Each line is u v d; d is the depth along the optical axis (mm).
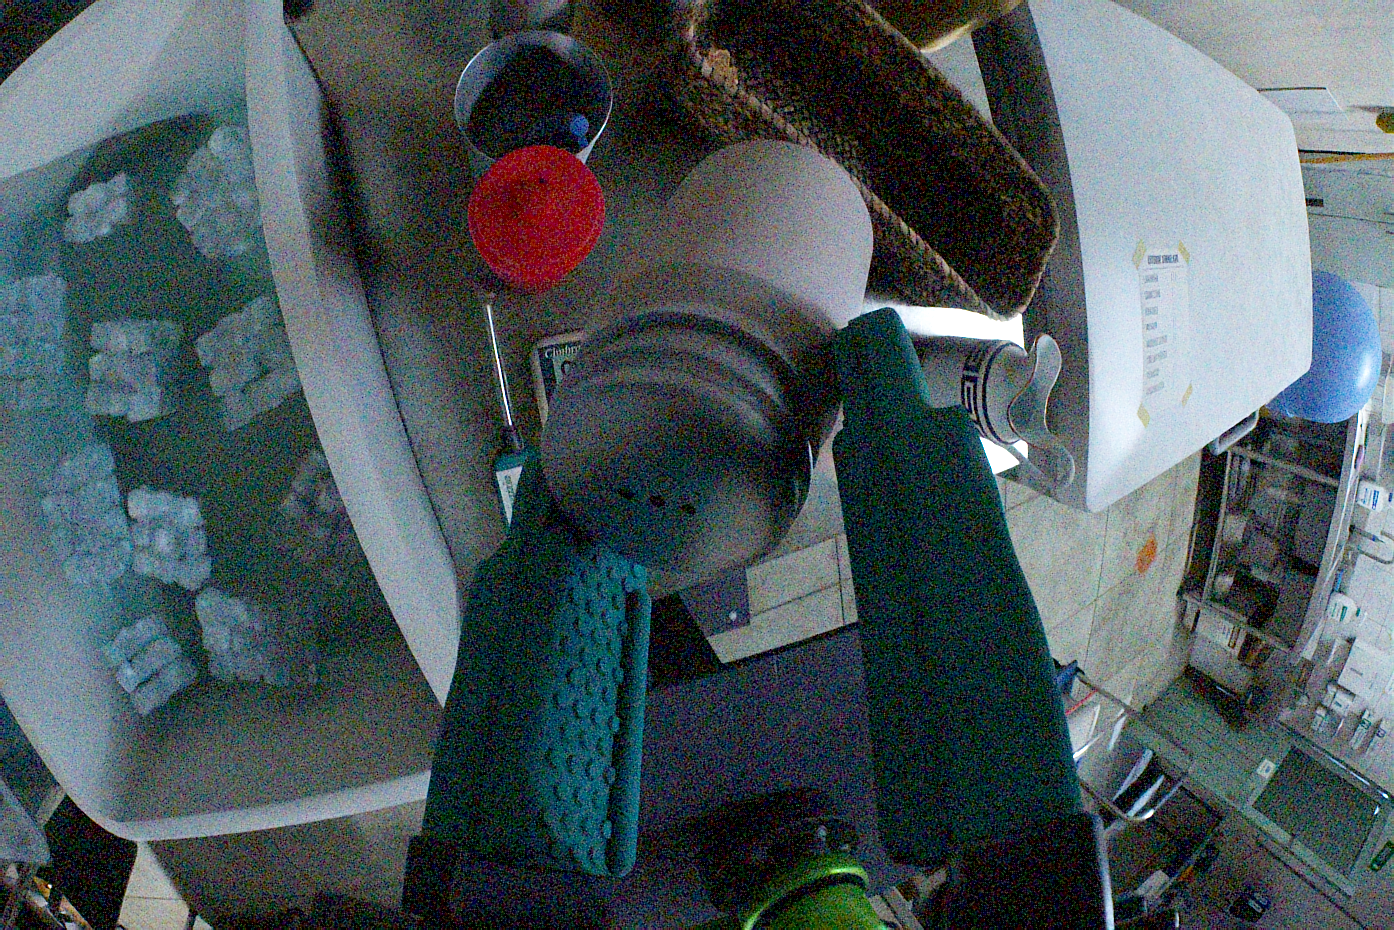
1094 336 504
